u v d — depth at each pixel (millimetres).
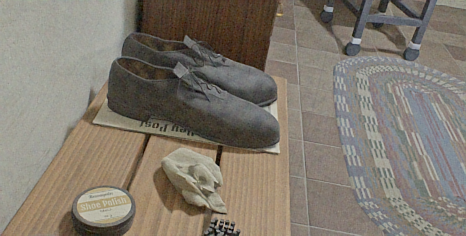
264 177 731
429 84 2253
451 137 1871
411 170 1639
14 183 631
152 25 1121
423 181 1593
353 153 1666
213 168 685
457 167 1702
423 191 1549
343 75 2182
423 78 2299
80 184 654
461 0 3420
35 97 646
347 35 2636
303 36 2518
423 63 2471
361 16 2293
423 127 1900
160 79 816
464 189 1597
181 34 1127
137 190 662
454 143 1836
